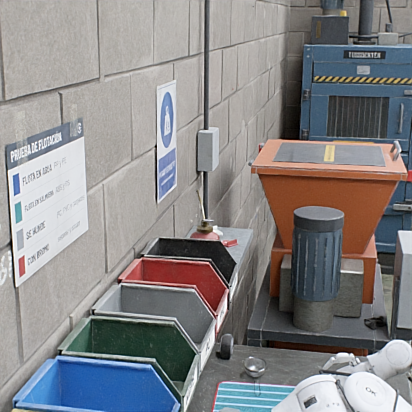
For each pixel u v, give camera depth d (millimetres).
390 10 5635
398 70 5101
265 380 2168
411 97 5120
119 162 1497
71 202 1223
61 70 1155
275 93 4975
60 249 1187
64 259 1217
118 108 1463
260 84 3976
